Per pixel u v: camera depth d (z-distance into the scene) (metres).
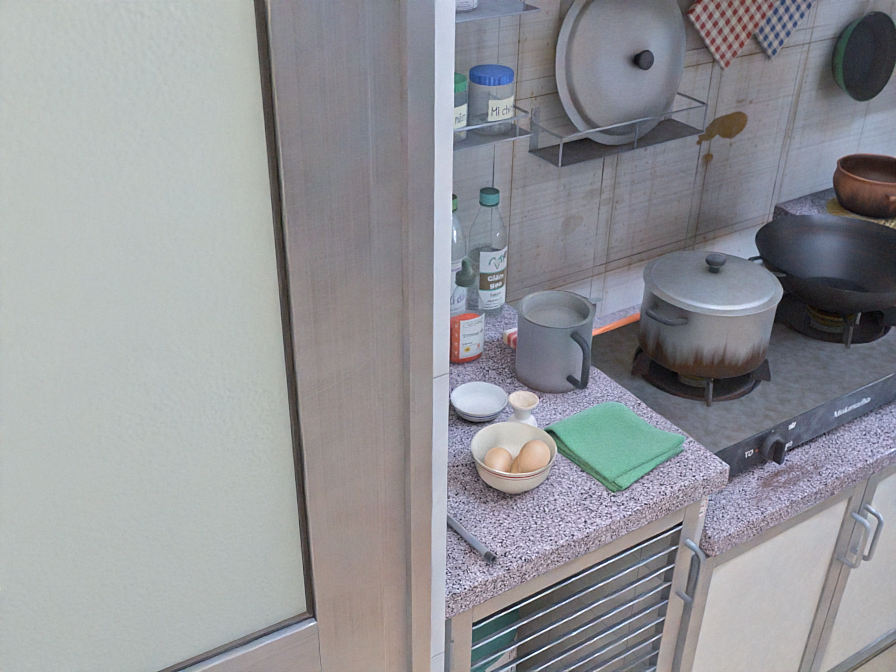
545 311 1.600
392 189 0.792
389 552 0.991
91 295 0.671
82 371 0.694
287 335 0.761
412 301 0.842
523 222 1.839
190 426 0.762
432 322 0.881
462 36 1.583
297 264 0.726
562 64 1.674
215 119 0.658
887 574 1.983
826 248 1.975
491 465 1.353
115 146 0.633
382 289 0.833
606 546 1.359
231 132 0.668
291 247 0.717
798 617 1.840
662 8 1.728
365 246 0.750
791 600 1.788
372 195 0.732
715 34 1.839
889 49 2.134
